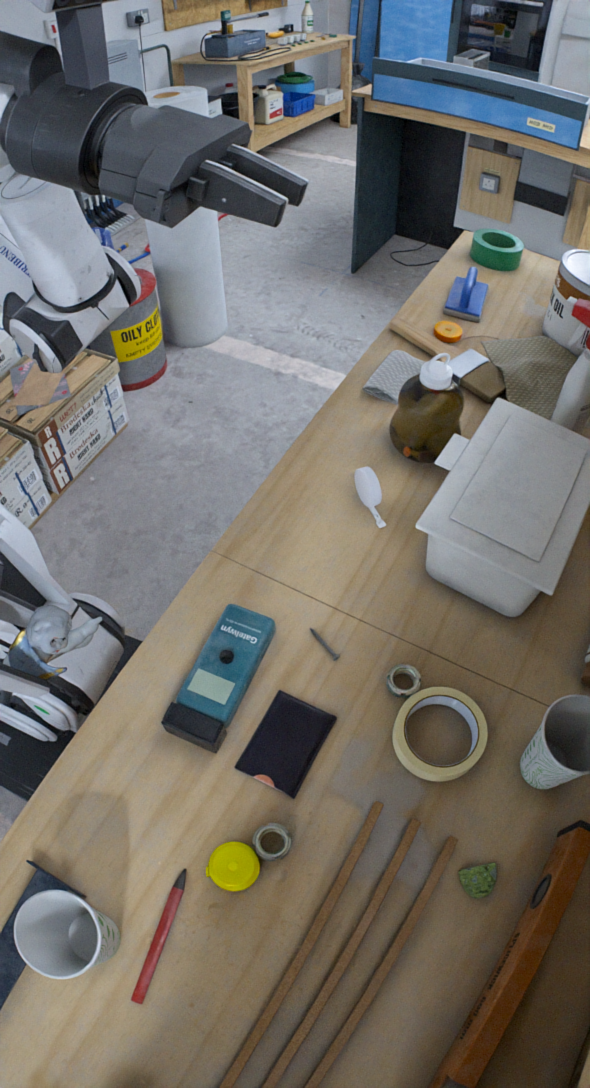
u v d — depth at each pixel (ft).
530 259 4.037
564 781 1.835
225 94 10.525
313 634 2.362
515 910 1.760
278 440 6.765
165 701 2.208
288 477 2.808
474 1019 1.486
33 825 1.929
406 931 1.703
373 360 3.289
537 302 3.689
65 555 5.921
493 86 5.469
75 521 6.159
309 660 2.300
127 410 7.086
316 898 1.814
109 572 5.807
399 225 9.395
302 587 2.480
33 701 2.935
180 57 9.574
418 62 6.668
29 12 6.598
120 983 1.633
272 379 7.356
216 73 10.710
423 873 1.850
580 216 7.591
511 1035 1.511
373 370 3.240
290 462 2.860
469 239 4.171
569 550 2.146
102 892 1.809
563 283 3.108
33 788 4.086
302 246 9.305
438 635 2.353
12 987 1.548
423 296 3.675
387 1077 1.458
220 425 6.909
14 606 1.399
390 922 1.762
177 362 7.580
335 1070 1.478
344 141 12.591
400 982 1.644
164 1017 1.574
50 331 1.791
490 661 2.286
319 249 9.244
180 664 2.292
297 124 11.475
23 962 1.600
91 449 6.369
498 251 3.784
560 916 1.572
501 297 3.702
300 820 1.965
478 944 1.703
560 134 5.542
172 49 9.288
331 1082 1.455
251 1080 1.459
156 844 1.912
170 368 7.514
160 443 6.763
